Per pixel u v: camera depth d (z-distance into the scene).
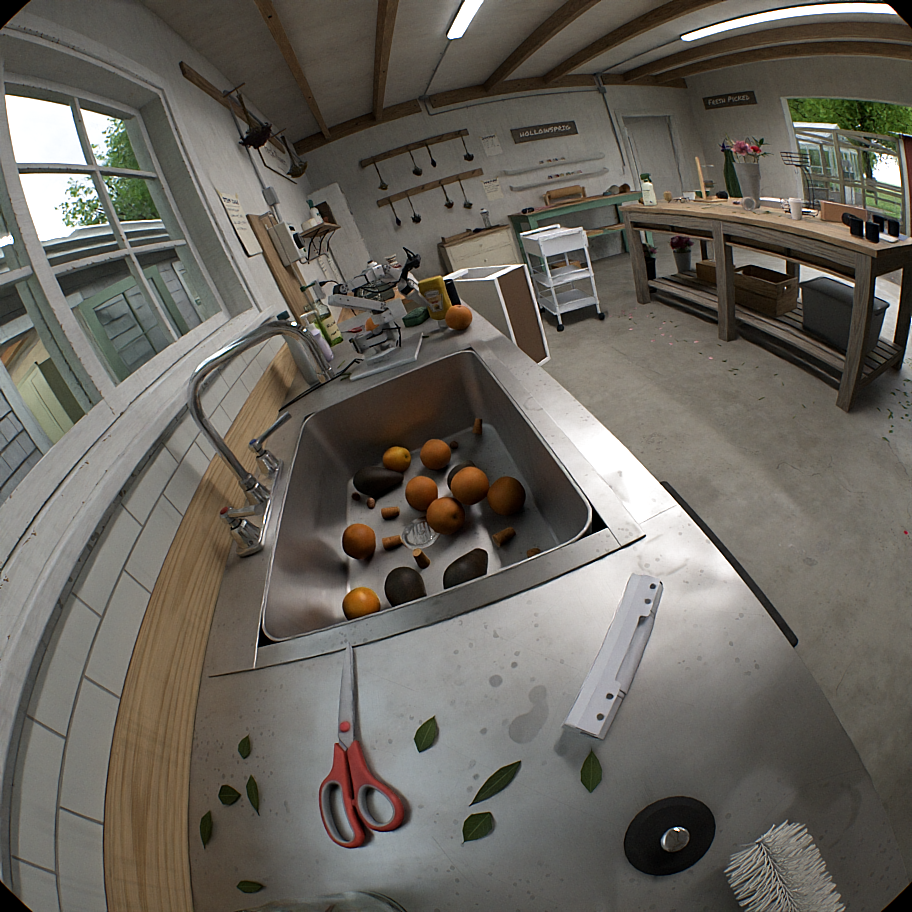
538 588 0.350
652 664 0.253
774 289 1.762
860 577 0.783
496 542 0.651
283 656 0.363
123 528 0.357
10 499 0.223
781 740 0.154
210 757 0.270
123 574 0.329
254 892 0.141
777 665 0.201
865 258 0.835
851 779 0.092
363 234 3.918
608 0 1.122
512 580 0.363
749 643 0.227
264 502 0.601
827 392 1.456
